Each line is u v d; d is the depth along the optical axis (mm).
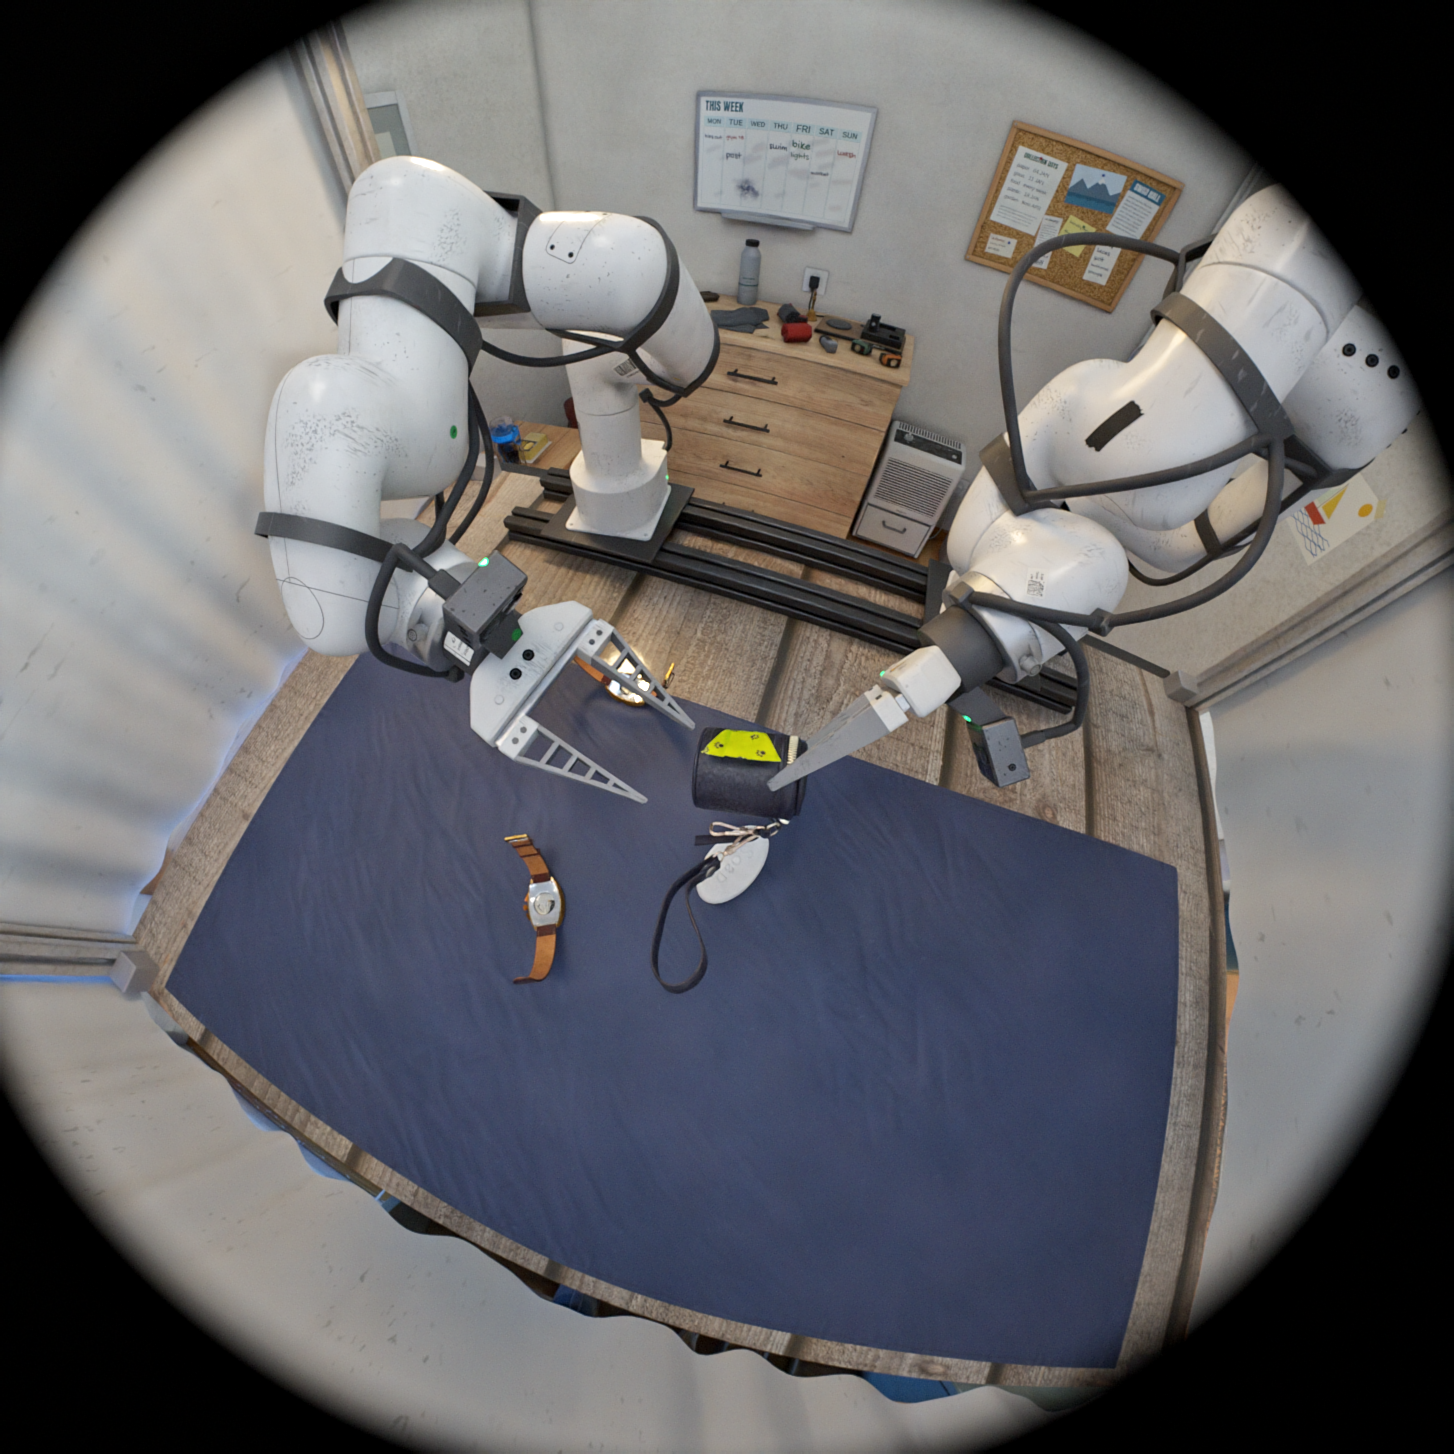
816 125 882
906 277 1188
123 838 384
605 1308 556
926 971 429
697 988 421
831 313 1382
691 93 883
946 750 545
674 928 447
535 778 513
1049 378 1264
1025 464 239
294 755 511
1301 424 172
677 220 1243
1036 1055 385
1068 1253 287
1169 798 519
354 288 171
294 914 426
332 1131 331
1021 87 640
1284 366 124
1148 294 909
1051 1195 317
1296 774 400
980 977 425
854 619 583
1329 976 297
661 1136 357
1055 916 452
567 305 246
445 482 262
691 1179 339
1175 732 568
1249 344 126
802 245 1211
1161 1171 314
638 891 463
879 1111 368
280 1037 366
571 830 489
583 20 736
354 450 185
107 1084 234
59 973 282
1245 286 118
